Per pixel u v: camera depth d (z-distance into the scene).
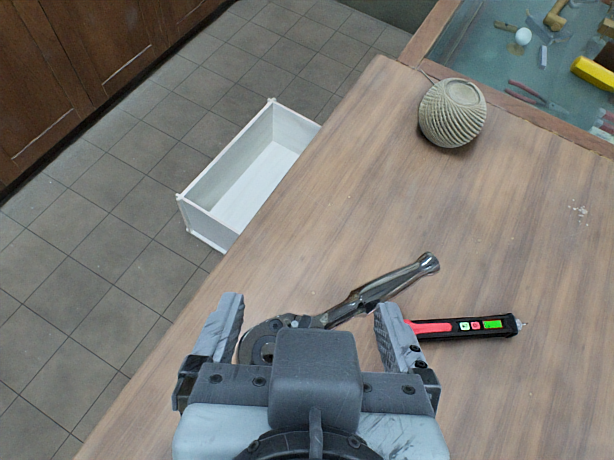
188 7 1.745
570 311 0.431
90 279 1.326
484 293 0.431
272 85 1.814
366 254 0.440
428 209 0.475
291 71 1.867
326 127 0.520
